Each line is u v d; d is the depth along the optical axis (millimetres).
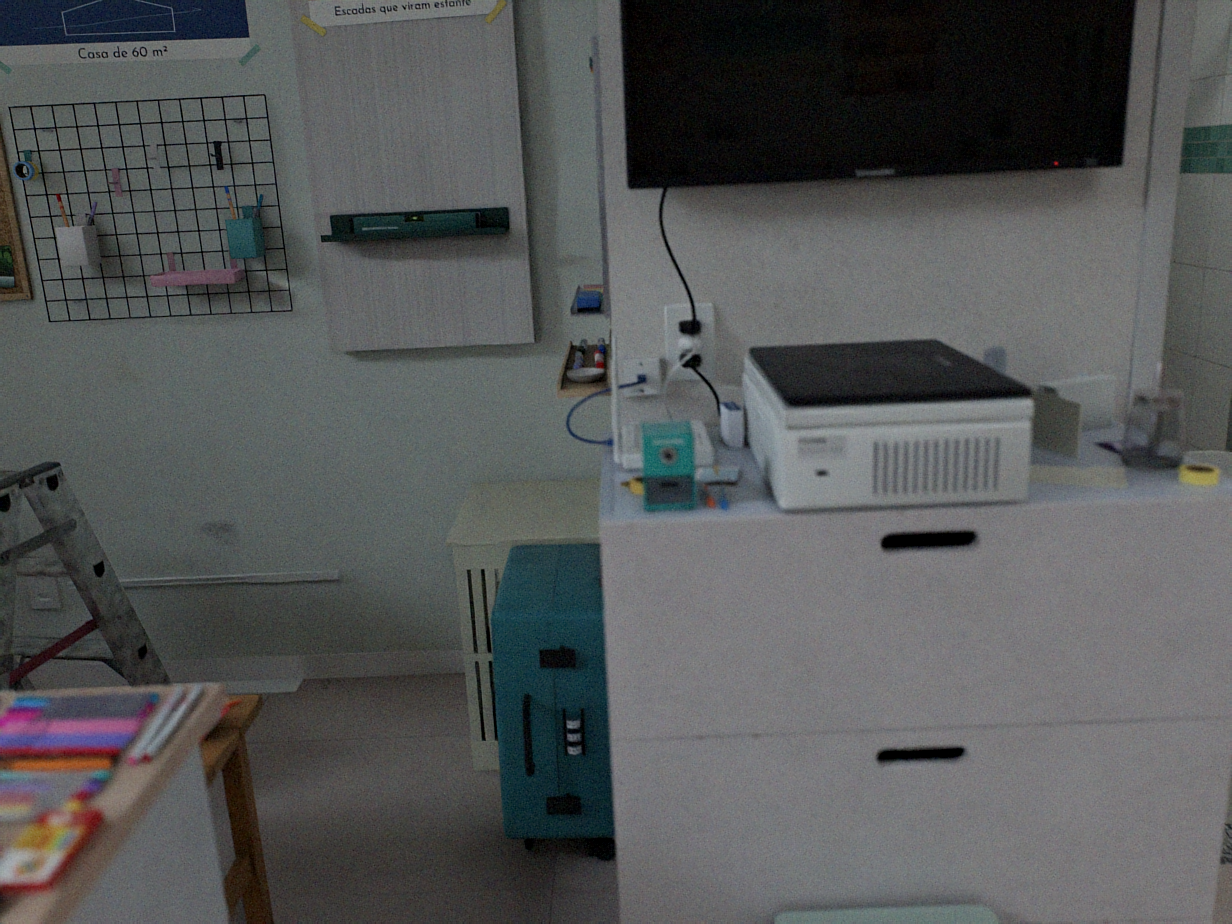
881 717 1322
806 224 1626
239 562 2741
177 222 2490
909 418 1227
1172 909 1396
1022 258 1638
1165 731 1326
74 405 2631
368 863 2045
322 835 2140
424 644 2801
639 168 1533
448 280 2484
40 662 2114
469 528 2278
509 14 2328
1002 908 1397
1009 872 1382
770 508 1283
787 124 1515
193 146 2463
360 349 2529
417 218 2384
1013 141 1520
